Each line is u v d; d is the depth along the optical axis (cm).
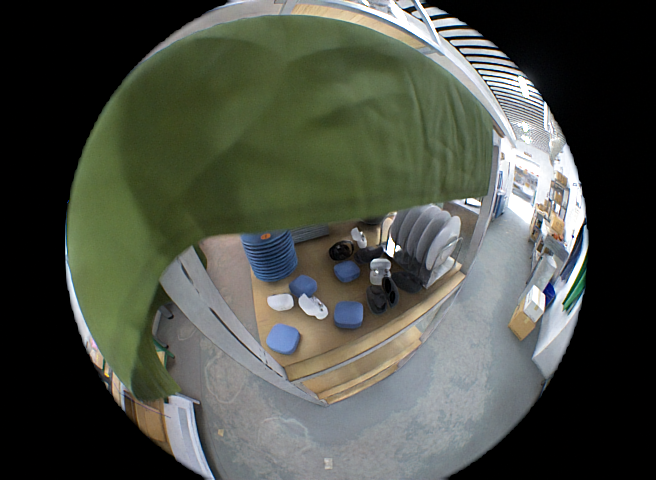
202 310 9.9
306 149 6.8
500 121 121.9
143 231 5.0
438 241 32.2
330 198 8.3
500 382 44.2
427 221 37.2
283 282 44.3
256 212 7.9
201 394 70.8
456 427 34.8
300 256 53.6
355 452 43.1
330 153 7.1
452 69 60.4
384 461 31.3
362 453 41.5
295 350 28.1
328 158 7.2
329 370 26.4
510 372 44.3
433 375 82.1
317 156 7.1
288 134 6.2
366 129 6.9
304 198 8.1
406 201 10.3
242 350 13.9
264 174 6.9
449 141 9.5
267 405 76.7
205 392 73.8
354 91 5.7
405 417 60.3
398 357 58.6
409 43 22.7
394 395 77.9
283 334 28.2
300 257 53.1
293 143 6.5
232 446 37.1
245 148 6.0
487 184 16.4
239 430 52.7
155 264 5.8
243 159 6.3
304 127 6.2
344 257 48.7
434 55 50.6
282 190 7.6
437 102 7.3
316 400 46.0
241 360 14.8
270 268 39.0
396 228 44.5
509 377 41.0
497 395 35.8
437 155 9.7
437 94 6.9
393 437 48.4
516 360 48.8
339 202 8.5
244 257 235.8
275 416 69.5
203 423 46.6
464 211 123.6
